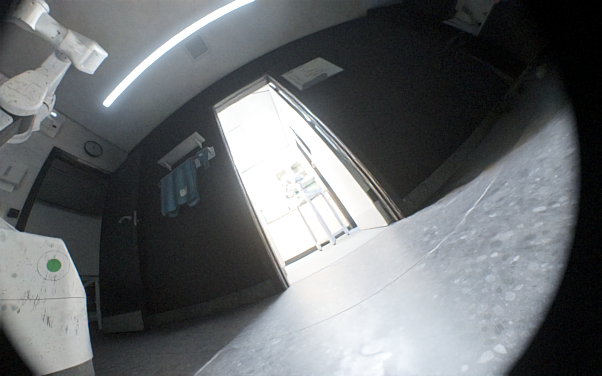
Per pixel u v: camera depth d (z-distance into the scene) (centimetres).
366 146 98.4
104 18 81.1
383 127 99.7
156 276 105.6
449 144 76.4
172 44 142.3
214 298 86.0
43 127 84.6
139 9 94.6
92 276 118.1
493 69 51.2
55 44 19.8
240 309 72.0
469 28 97.5
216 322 59.1
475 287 9.3
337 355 14.8
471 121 73.9
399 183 81.3
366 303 24.9
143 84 161.5
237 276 88.9
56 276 13.5
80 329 12.3
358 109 113.0
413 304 15.7
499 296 5.8
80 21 68.0
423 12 142.6
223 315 69.9
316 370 13.5
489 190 22.3
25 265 9.2
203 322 65.5
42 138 85.7
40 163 79.8
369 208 103.5
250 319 49.3
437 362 5.7
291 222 282.9
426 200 69.2
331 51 161.2
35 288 9.1
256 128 331.5
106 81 129.9
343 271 57.2
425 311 12.7
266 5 147.5
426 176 76.1
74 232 122.2
